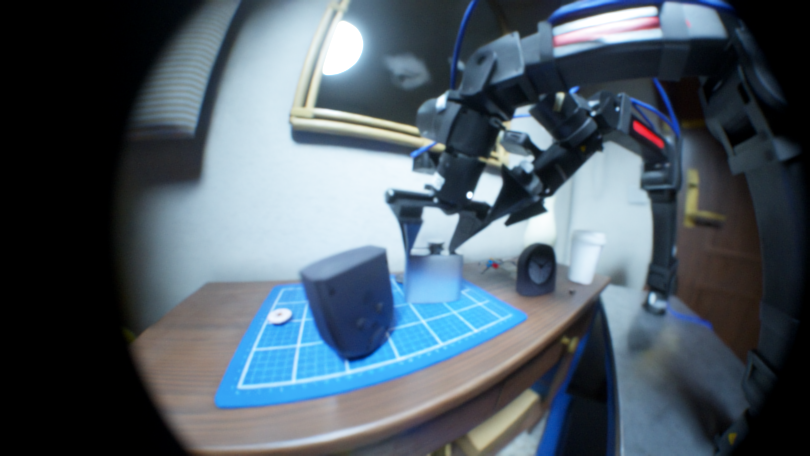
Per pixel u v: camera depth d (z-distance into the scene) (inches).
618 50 3.29
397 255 16.05
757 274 7.94
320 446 2.40
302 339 5.74
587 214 32.17
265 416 2.35
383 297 6.84
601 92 7.46
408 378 5.30
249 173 8.40
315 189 11.45
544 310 10.60
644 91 19.93
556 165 8.74
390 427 3.56
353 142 12.41
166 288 4.52
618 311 14.56
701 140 14.20
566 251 36.01
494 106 7.12
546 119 8.10
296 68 8.46
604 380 25.43
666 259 11.70
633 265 24.81
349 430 3.02
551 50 4.37
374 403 4.08
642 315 13.21
